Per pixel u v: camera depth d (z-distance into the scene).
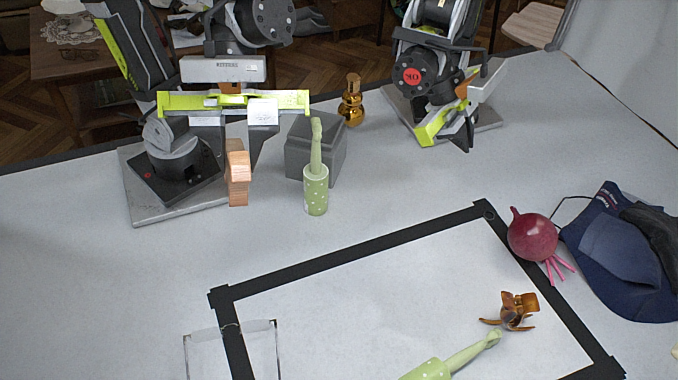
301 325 0.819
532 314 0.851
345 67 2.615
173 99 0.636
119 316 0.815
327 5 2.644
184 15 2.088
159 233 0.924
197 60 0.552
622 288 0.881
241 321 0.819
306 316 0.829
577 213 1.000
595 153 1.115
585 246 0.905
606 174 1.074
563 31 1.325
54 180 0.994
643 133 1.166
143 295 0.841
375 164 1.063
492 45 2.485
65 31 1.972
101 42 1.938
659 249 0.904
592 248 0.903
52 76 1.795
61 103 1.905
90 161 1.031
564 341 0.822
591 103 1.229
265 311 0.832
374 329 0.820
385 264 0.902
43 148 2.141
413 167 1.062
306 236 0.934
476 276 0.894
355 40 2.781
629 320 0.851
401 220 0.969
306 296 0.853
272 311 0.833
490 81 0.735
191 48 1.941
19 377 0.747
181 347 0.786
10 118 2.251
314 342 0.801
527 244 0.875
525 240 0.875
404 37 0.714
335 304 0.846
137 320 0.812
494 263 0.914
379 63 2.651
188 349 0.785
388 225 0.959
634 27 1.161
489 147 1.112
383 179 1.036
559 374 0.786
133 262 0.881
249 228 0.940
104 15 0.757
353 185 1.021
